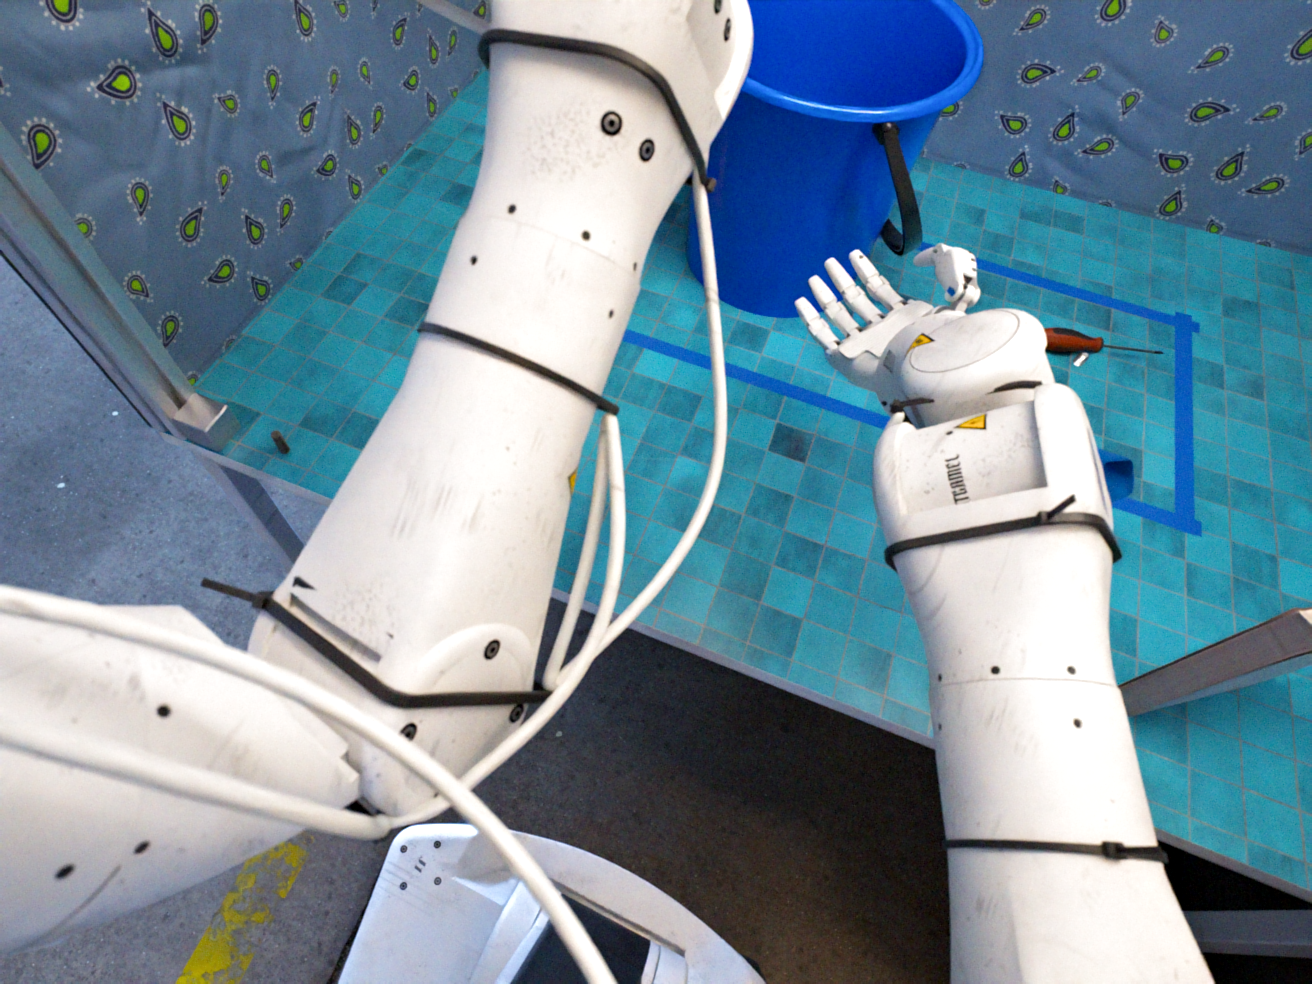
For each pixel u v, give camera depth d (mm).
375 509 281
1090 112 902
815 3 768
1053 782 296
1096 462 362
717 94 322
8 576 1452
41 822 172
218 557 1489
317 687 191
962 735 325
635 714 1362
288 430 747
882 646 654
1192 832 586
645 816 1273
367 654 273
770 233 750
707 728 1354
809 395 796
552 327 276
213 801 160
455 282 282
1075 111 907
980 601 337
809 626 661
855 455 758
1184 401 812
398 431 284
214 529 1521
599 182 272
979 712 320
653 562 688
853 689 633
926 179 996
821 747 1344
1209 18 795
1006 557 334
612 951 741
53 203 533
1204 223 954
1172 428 793
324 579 287
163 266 685
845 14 771
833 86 829
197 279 728
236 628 1415
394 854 891
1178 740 622
